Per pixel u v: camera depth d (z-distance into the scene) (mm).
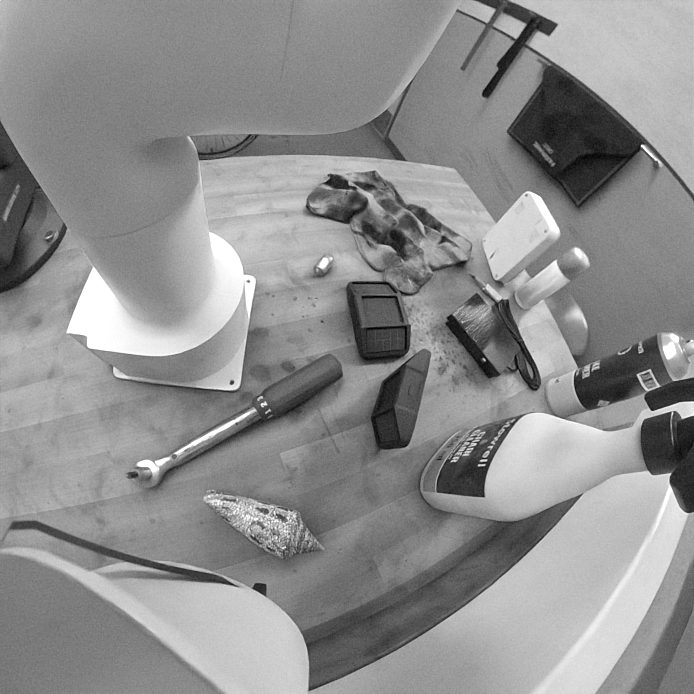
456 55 1287
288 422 257
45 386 182
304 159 420
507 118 1207
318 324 308
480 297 375
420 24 59
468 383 341
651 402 132
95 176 71
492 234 443
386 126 2125
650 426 106
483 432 242
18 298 193
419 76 1613
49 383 185
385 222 369
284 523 192
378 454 272
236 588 56
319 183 404
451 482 219
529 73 983
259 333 283
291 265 328
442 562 242
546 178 1153
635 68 578
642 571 96
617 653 71
